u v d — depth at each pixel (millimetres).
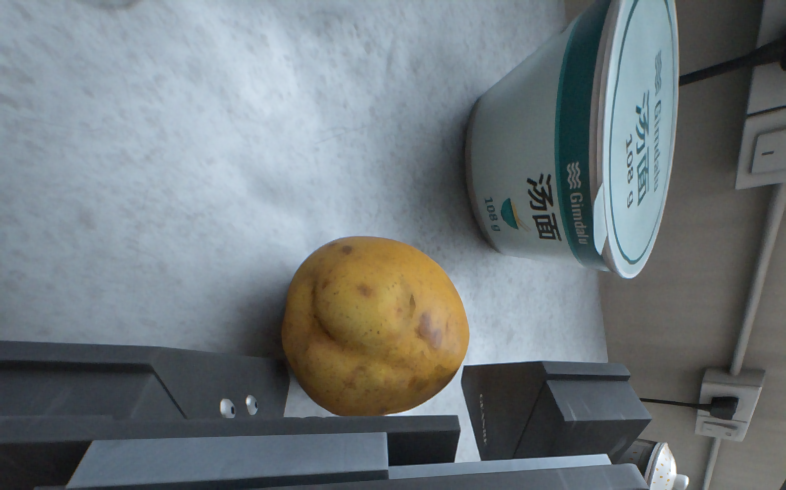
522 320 309
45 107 94
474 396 152
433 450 68
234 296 137
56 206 99
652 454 381
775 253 431
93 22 97
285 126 138
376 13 156
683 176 413
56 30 93
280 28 130
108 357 60
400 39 167
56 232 100
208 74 118
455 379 255
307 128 144
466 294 244
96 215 106
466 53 199
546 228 203
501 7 211
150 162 112
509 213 211
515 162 189
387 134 172
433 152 196
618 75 150
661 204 243
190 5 111
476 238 239
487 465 68
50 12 92
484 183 209
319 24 140
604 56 144
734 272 470
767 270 441
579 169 168
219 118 122
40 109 94
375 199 175
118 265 111
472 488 57
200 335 132
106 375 60
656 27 170
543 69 169
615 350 680
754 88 306
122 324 115
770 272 450
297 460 53
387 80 166
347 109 155
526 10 228
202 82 117
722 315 525
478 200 219
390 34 163
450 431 64
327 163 153
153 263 117
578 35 156
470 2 193
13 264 96
